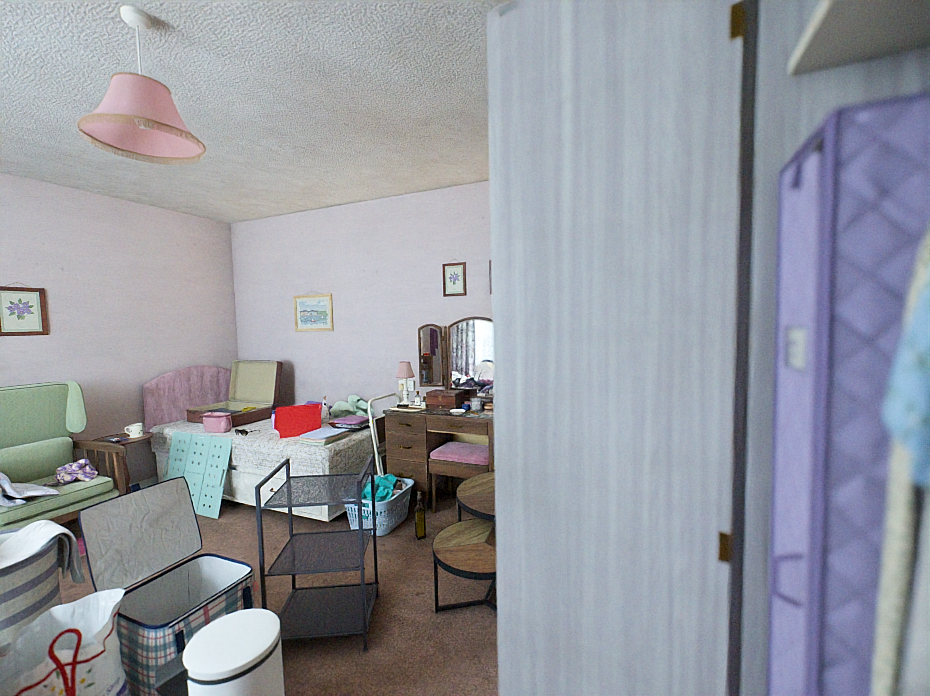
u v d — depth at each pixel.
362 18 1.461
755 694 0.646
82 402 2.889
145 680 1.352
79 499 2.538
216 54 1.636
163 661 1.348
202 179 3.002
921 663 0.301
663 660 0.703
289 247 3.990
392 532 2.786
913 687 0.309
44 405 2.768
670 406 0.669
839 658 0.432
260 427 3.445
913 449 0.325
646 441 0.694
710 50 0.605
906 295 0.391
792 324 0.527
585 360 0.742
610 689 0.760
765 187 0.593
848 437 0.415
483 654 1.745
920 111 0.377
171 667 1.195
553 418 0.785
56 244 3.040
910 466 0.331
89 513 1.494
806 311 0.478
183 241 3.860
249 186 3.172
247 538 2.748
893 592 0.378
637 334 0.690
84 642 1.365
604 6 0.682
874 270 0.398
